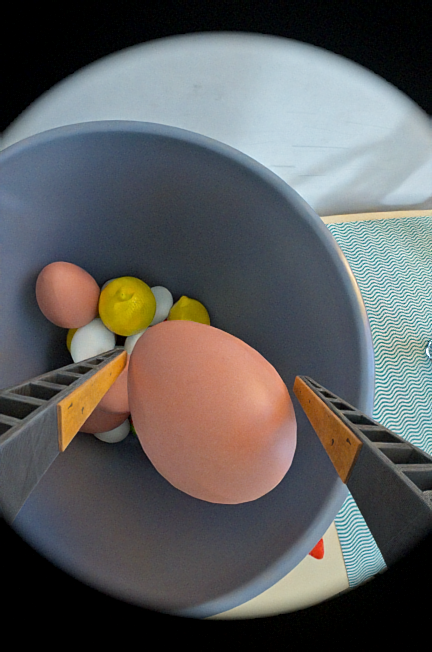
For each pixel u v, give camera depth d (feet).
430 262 1.878
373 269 1.721
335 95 0.971
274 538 0.413
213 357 0.273
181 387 0.254
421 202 2.189
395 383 1.527
